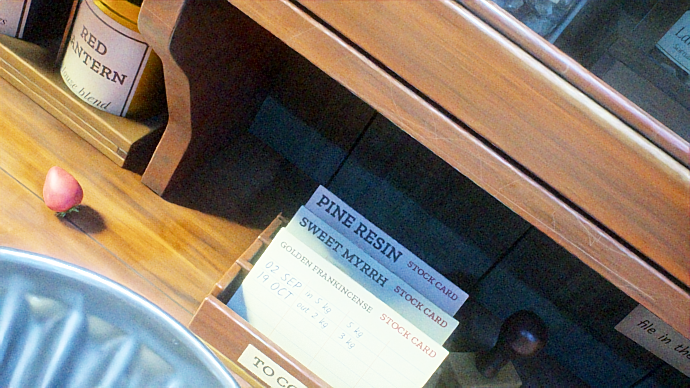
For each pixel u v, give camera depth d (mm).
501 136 260
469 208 526
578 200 260
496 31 248
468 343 519
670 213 249
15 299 264
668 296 263
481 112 259
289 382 382
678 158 243
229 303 397
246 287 395
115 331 271
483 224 528
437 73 259
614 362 538
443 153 273
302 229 415
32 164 433
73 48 454
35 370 285
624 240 261
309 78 529
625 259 263
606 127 244
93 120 459
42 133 456
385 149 531
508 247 528
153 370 271
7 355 280
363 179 551
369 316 388
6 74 471
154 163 455
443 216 538
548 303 537
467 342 519
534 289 536
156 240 439
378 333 388
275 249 392
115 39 432
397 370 389
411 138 519
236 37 383
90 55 444
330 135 544
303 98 539
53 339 278
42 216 408
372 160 540
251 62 444
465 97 259
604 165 250
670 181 244
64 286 261
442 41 253
